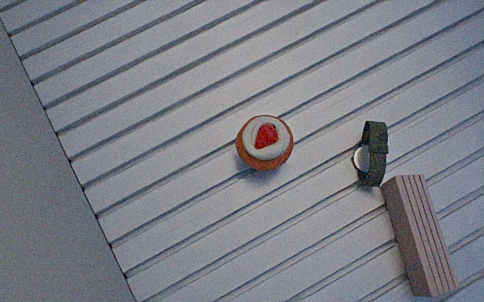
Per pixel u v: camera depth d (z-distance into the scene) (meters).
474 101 0.667
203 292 0.607
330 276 0.622
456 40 0.690
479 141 0.653
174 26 0.700
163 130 0.661
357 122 0.661
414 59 0.684
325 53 0.687
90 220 0.596
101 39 0.696
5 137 0.443
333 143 0.654
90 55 0.700
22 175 0.433
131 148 0.655
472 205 0.631
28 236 0.371
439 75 0.677
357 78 0.690
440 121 0.660
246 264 0.615
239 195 0.637
